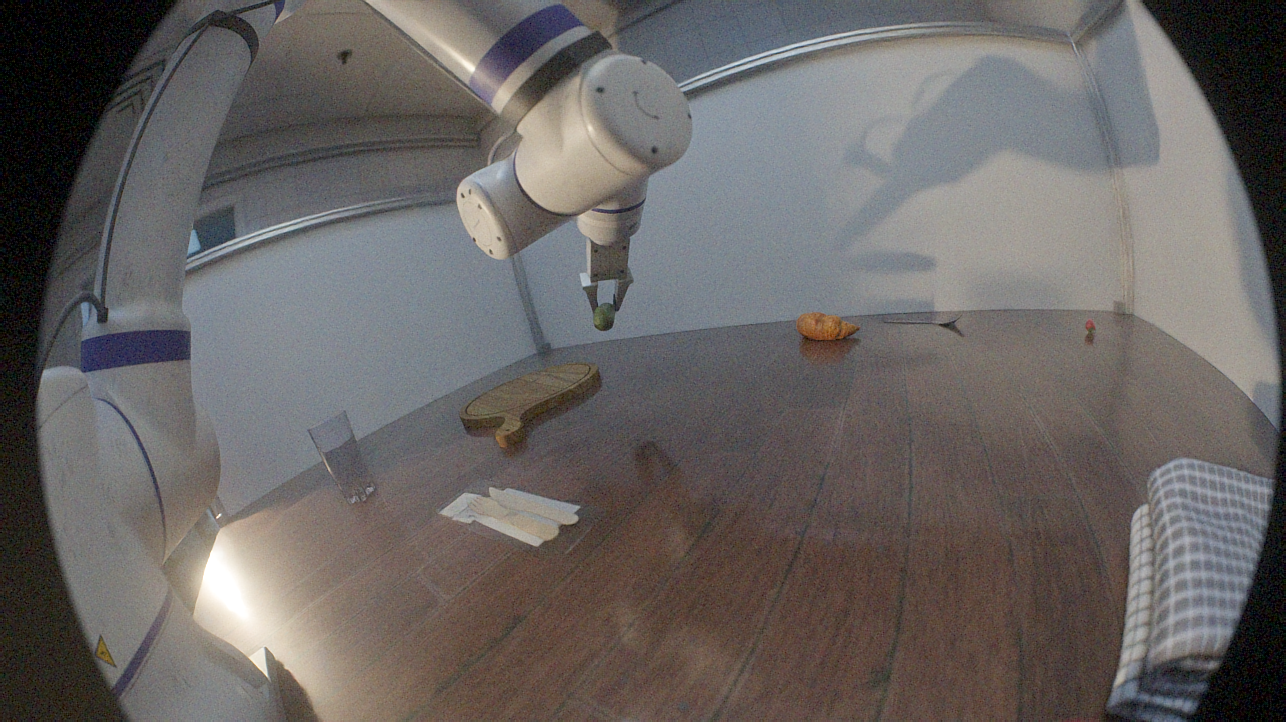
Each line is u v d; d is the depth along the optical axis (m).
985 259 0.591
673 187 0.924
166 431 0.123
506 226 0.316
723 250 0.931
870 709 0.119
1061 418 0.242
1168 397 0.152
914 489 0.253
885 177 0.647
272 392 0.658
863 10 0.853
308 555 0.337
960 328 0.564
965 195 0.561
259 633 0.190
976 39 0.354
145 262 0.081
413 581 0.281
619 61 0.195
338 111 1.208
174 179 0.086
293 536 0.391
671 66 1.388
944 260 0.649
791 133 0.711
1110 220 0.342
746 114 0.741
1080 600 0.099
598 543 0.299
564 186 0.271
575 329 1.327
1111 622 0.071
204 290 0.452
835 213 0.745
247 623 0.199
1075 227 0.418
